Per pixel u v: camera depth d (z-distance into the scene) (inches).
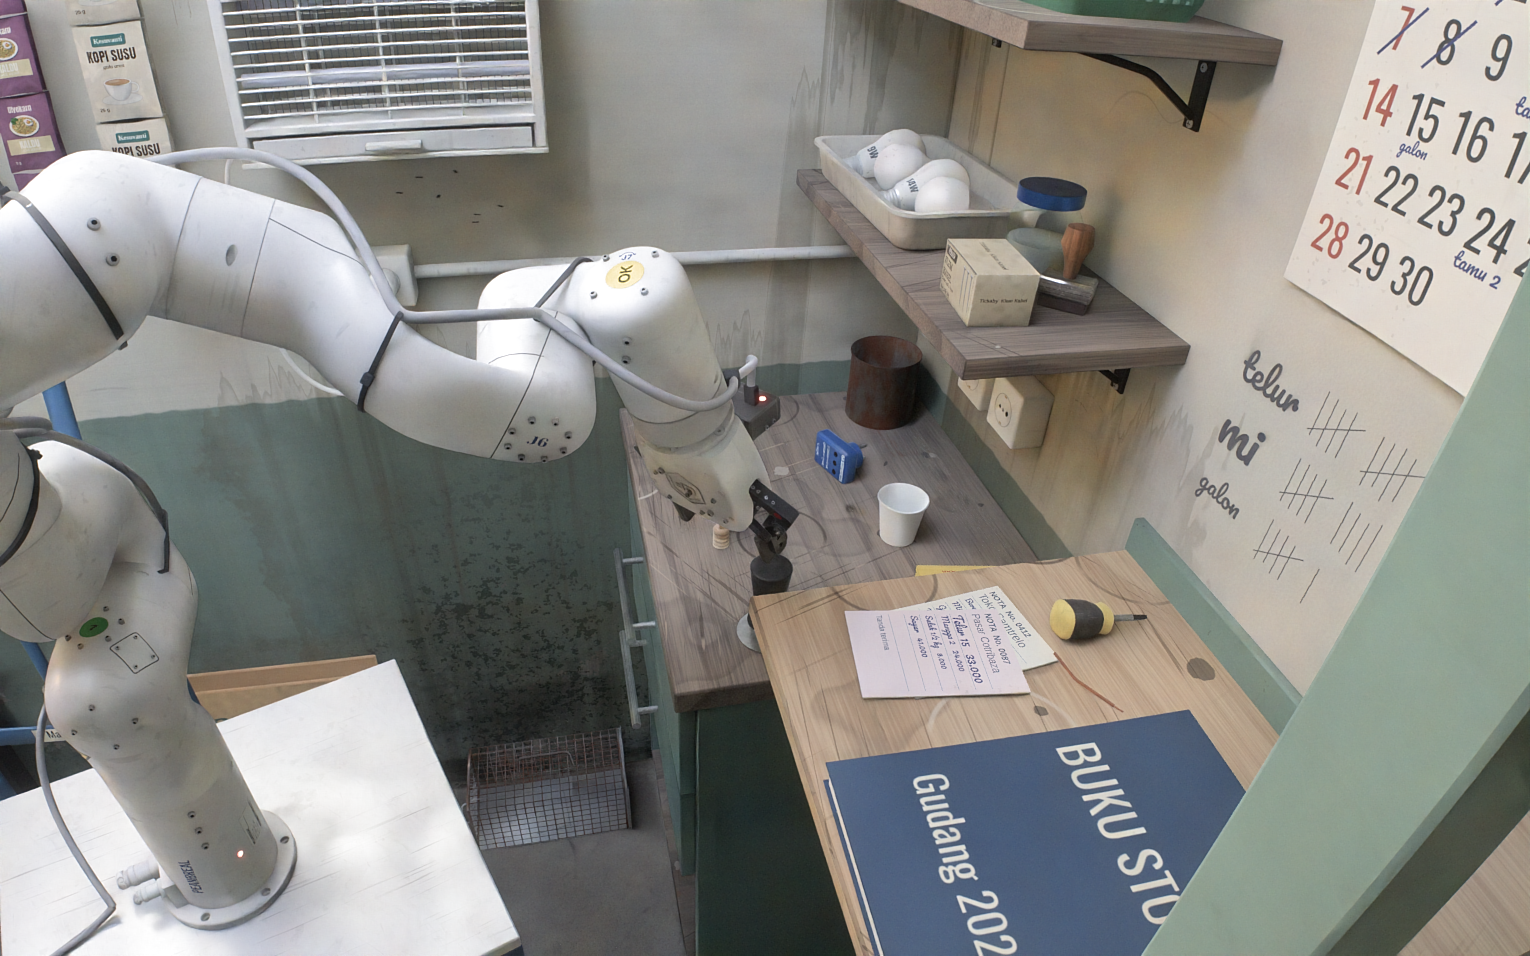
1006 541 43.56
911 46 44.42
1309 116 24.36
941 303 32.66
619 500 56.76
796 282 50.68
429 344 19.52
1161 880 22.44
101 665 22.98
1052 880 22.43
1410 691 6.43
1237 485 29.20
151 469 48.30
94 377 44.53
